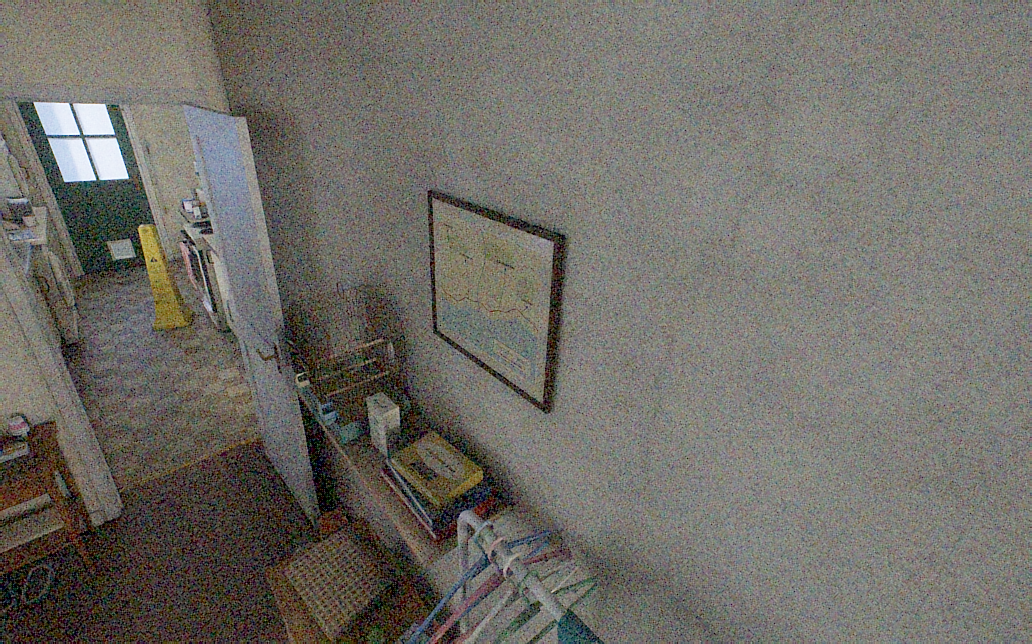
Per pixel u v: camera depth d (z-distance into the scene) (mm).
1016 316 443
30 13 1924
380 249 1453
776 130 550
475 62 916
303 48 1525
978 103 429
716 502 740
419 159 1156
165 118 5792
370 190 1406
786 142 545
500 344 1069
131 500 2792
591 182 773
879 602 594
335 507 2764
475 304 1106
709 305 668
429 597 1916
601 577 1012
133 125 5618
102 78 2097
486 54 887
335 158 1546
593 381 884
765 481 668
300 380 1571
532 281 931
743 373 654
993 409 470
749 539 711
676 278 697
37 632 2158
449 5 933
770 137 556
